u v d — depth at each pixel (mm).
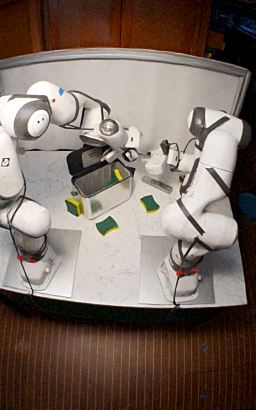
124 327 1633
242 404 1173
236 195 2445
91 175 1099
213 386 1318
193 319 1457
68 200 1098
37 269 885
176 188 1286
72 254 1025
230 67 883
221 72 965
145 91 1108
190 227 684
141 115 1231
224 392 1272
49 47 958
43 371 1369
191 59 887
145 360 1478
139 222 1148
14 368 1345
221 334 1585
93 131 843
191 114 689
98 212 1127
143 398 1286
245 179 2607
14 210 681
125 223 1142
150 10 802
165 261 931
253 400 1178
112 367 1438
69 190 1252
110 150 1004
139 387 1343
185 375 1395
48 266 941
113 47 982
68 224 1127
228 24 2883
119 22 862
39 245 848
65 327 1606
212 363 1441
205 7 743
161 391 1320
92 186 1155
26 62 912
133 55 907
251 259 1985
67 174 1322
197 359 1471
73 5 769
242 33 2429
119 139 862
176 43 948
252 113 2238
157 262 1017
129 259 1032
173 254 862
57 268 978
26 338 1516
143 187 1281
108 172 1159
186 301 908
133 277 983
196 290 939
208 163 631
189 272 854
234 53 3042
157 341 1569
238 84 977
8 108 495
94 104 816
